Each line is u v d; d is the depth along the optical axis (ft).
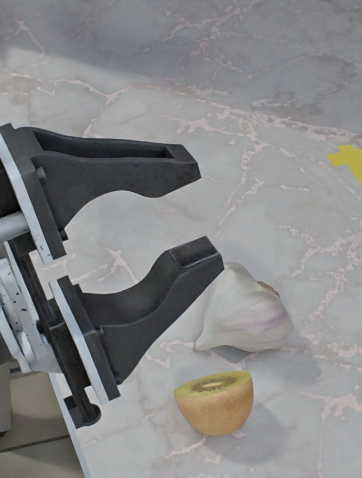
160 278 1.402
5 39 2.794
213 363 2.170
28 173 1.153
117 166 1.237
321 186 2.576
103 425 2.031
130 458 1.989
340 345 2.248
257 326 2.072
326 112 2.773
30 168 1.155
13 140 1.224
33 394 5.002
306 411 2.120
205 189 2.511
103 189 1.244
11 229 1.185
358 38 3.030
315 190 2.563
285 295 2.322
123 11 2.951
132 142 1.300
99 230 2.375
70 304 1.367
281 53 2.921
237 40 2.932
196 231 2.415
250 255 2.388
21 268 1.289
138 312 1.389
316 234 2.463
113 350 1.379
